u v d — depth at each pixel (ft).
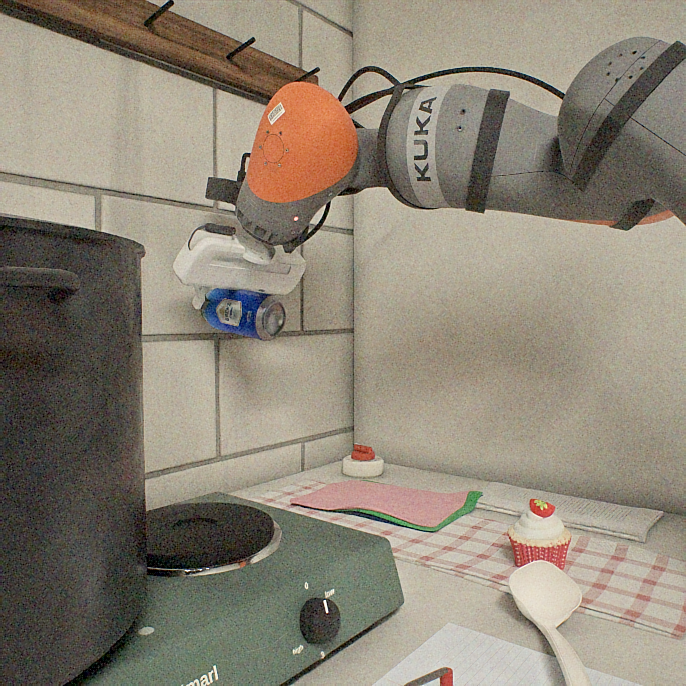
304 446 3.841
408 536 2.607
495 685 1.554
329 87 3.932
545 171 2.116
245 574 1.657
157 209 2.962
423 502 3.012
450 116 2.076
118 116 2.788
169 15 2.896
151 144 2.927
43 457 1.011
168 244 3.016
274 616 1.521
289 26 3.638
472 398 3.631
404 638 1.792
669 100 1.596
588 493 3.221
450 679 1.314
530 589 1.955
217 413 3.303
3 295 0.948
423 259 3.811
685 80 1.592
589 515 2.784
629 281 3.059
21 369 0.974
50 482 1.024
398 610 1.966
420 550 2.446
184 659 1.312
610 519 2.725
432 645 1.750
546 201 2.159
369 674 1.610
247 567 1.704
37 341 0.999
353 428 4.236
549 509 2.218
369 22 4.005
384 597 1.839
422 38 3.759
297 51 3.698
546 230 3.317
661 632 1.793
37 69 2.495
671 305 2.941
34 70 2.485
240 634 1.434
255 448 3.518
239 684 1.393
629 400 3.078
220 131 3.250
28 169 2.479
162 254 2.990
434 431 3.802
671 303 2.941
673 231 2.924
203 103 3.162
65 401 1.050
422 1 3.749
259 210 2.611
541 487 3.382
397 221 3.922
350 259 4.141
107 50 2.737
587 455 3.218
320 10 3.842
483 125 2.045
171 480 3.065
